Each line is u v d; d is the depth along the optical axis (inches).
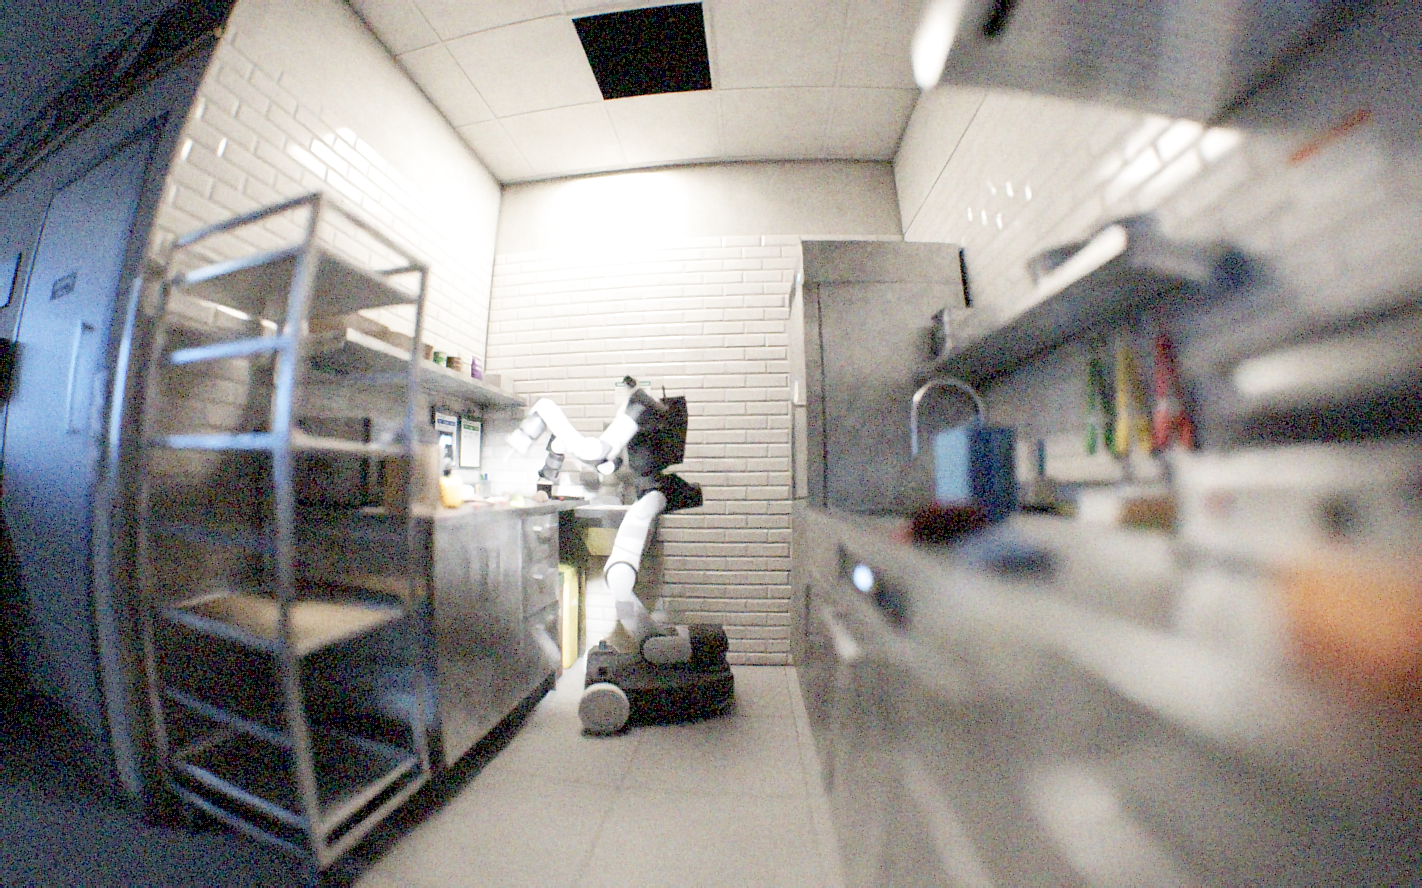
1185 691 6.75
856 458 75.26
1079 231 44.43
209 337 46.38
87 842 25.08
